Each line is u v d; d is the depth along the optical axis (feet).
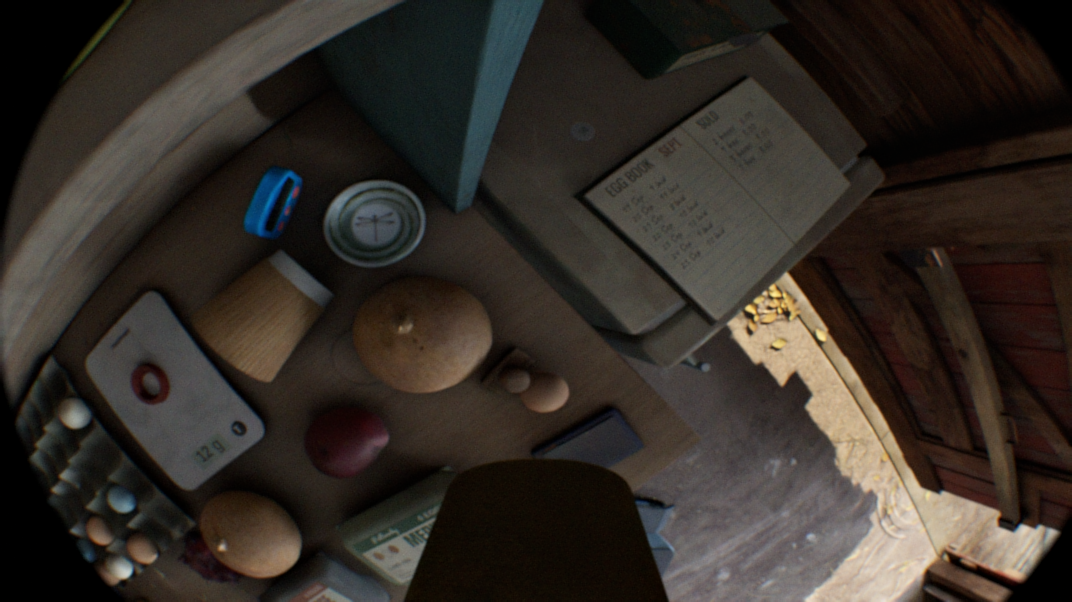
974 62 1.386
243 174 1.422
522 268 1.639
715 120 1.718
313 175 1.480
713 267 1.727
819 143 1.884
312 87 1.379
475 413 1.621
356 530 1.339
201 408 1.358
